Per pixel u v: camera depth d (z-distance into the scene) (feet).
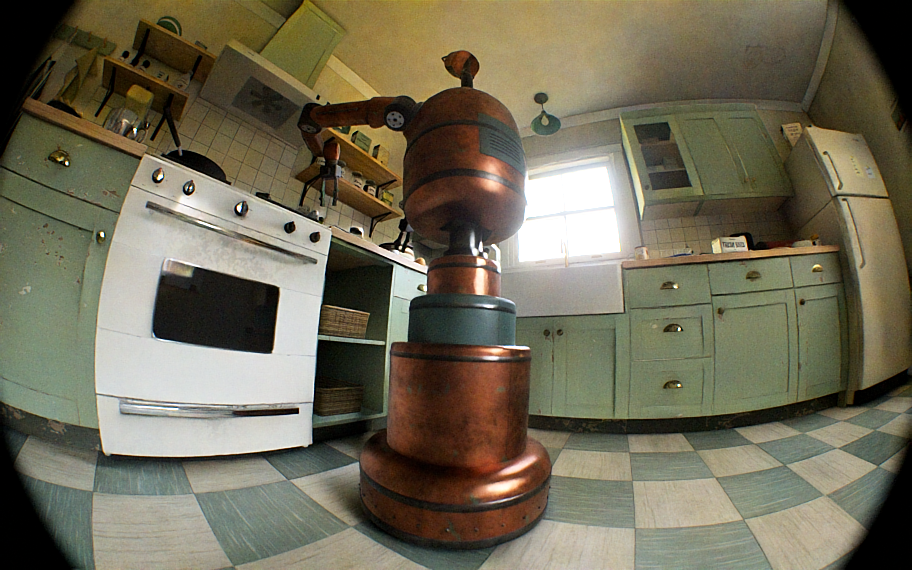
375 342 4.208
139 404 1.253
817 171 2.189
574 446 3.669
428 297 2.223
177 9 1.779
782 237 3.915
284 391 2.657
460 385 1.859
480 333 2.094
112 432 0.952
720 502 1.326
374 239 6.989
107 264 1.146
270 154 4.480
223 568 0.697
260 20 3.582
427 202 2.365
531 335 4.986
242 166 3.989
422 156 2.397
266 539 1.148
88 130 0.747
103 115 1.416
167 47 1.858
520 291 5.160
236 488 1.627
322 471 2.472
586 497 2.123
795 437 1.657
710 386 3.192
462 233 2.592
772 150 3.464
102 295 1.097
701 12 2.744
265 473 2.080
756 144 3.742
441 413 1.827
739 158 3.999
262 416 2.301
